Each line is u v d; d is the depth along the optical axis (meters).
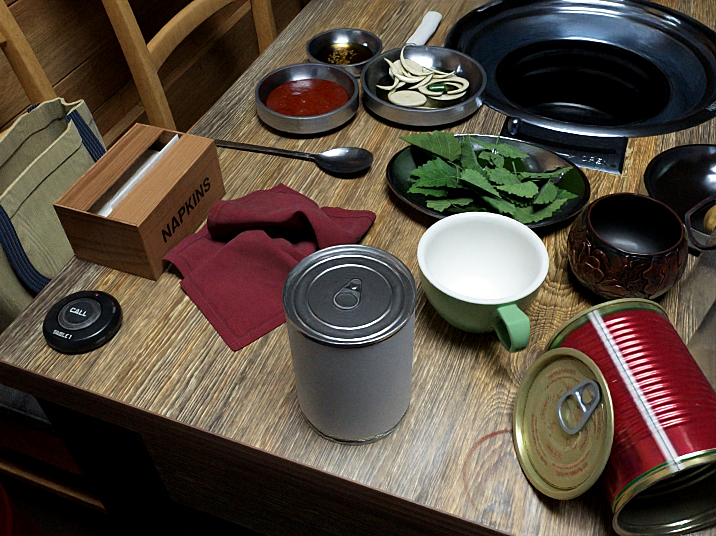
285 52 0.842
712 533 0.420
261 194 0.627
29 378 0.528
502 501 0.438
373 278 0.428
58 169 0.871
